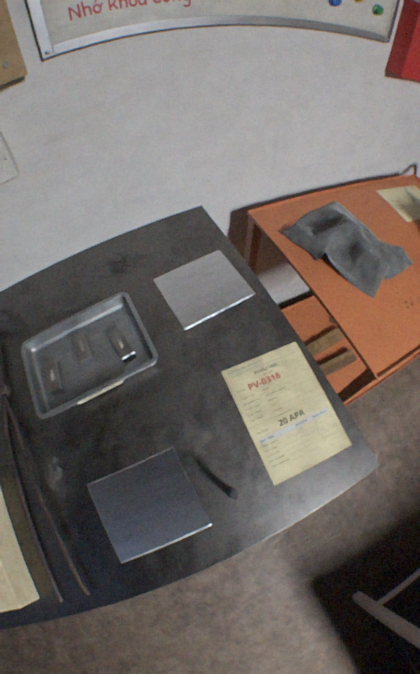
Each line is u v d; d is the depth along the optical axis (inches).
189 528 16.32
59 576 14.51
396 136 29.12
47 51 10.12
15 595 11.79
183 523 16.45
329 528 42.50
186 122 19.57
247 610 36.89
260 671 31.54
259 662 32.39
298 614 36.24
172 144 20.85
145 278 24.06
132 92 15.62
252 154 25.02
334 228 24.67
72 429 18.81
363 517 42.95
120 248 25.59
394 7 12.49
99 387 18.89
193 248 25.44
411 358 48.43
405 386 52.79
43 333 20.60
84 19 9.49
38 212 20.05
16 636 31.53
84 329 21.89
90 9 9.07
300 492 17.22
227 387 20.18
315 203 29.06
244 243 36.43
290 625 35.41
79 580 13.94
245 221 33.01
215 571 39.89
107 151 18.83
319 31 14.99
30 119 13.74
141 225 26.81
